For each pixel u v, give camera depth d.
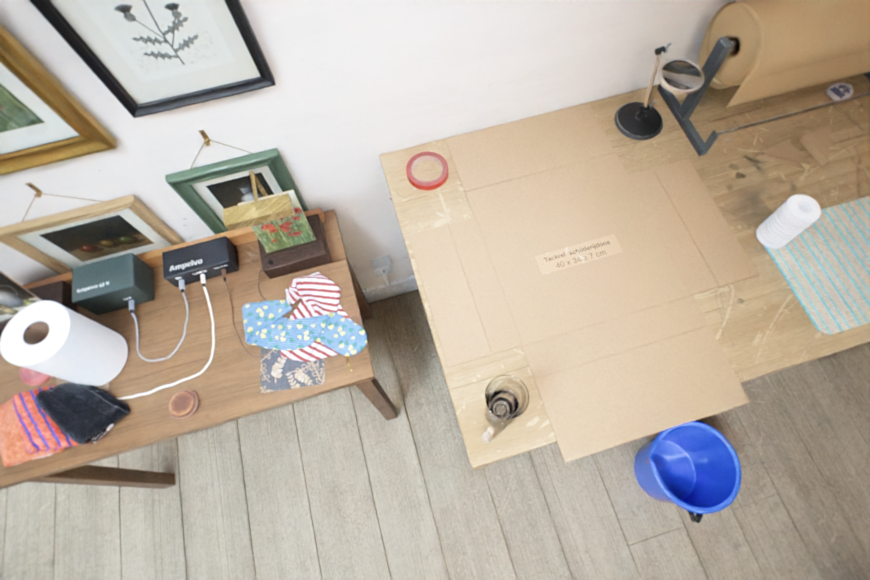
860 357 1.930
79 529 1.750
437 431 1.855
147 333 1.271
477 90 1.190
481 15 1.007
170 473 1.788
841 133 1.276
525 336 1.073
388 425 1.868
